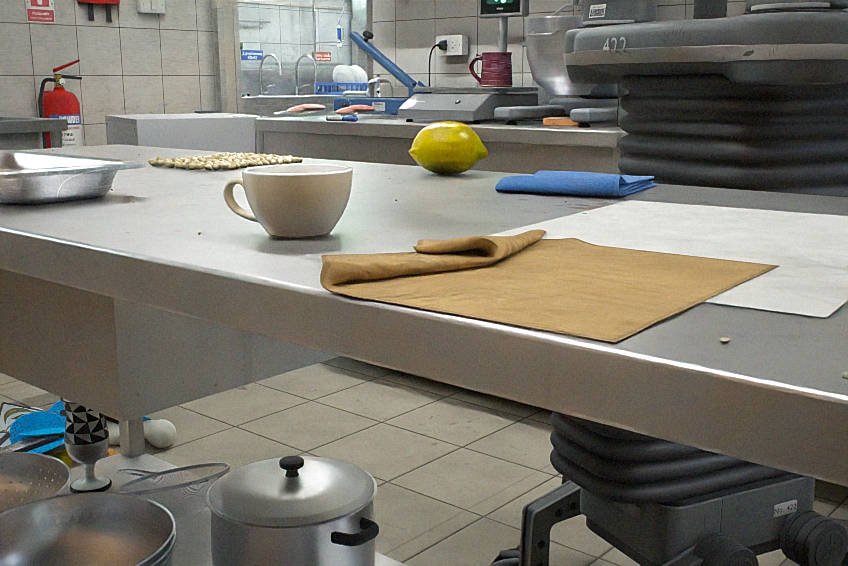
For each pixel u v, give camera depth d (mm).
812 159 1398
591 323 504
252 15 6984
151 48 4191
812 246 733
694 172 1424
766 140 1373
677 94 1452
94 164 1021
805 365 433
